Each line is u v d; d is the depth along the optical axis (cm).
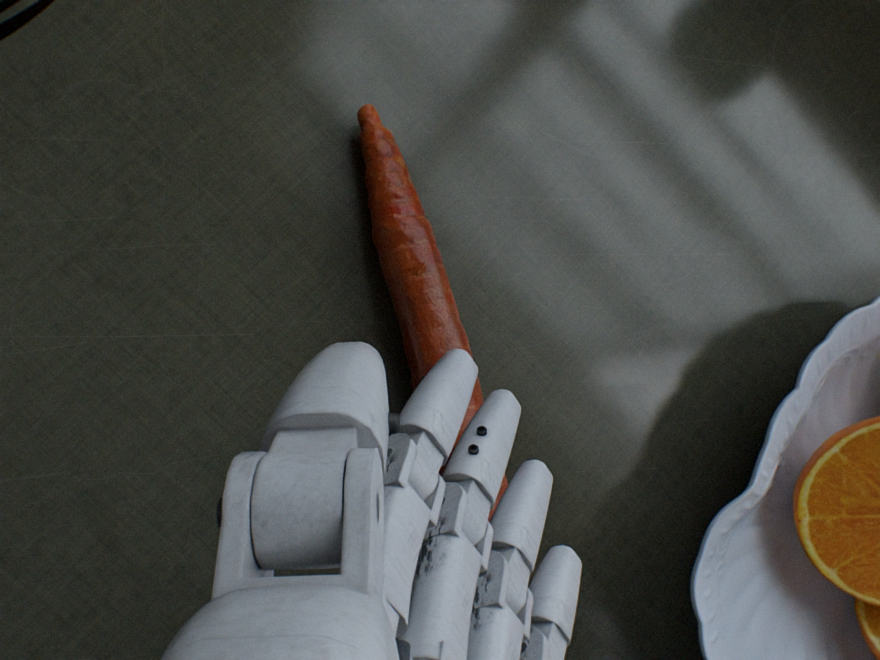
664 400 28.9
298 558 7.2
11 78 23.5
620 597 27.9
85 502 23.3
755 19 31.1
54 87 23.8
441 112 27.2
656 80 29.7
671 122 29.7
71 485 23.2
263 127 25.5
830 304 31.2
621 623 27.8
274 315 25.2
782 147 31.1
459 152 27.3
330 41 26.3
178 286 24.4
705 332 29.5
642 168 29.3
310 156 25.8
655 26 29.8
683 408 29.1
